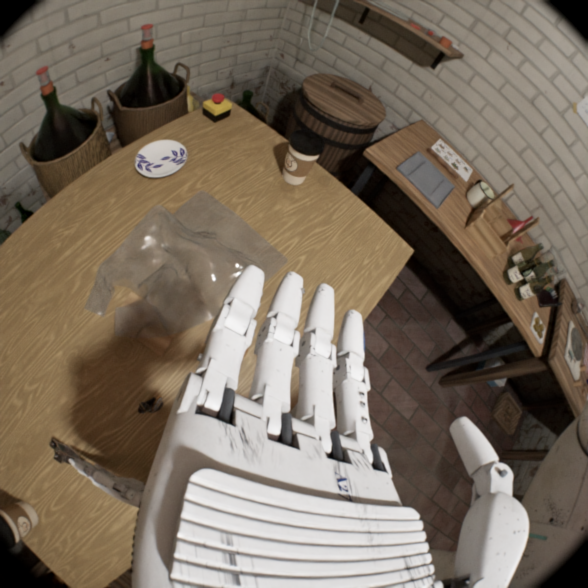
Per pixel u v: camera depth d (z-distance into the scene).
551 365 0.794
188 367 0.560
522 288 0.835
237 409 0.076
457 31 0.698
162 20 0.732
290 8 1.069
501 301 0.858
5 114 0.517
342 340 0.141
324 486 0.062
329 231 0.767
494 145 0.959
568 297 0.953
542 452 1.129
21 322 0.471
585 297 0.949
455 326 1.684
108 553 0.347
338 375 0.127
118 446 0.460
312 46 1.203
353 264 0.750
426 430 1.389
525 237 1.047
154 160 0.698
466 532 0.061
